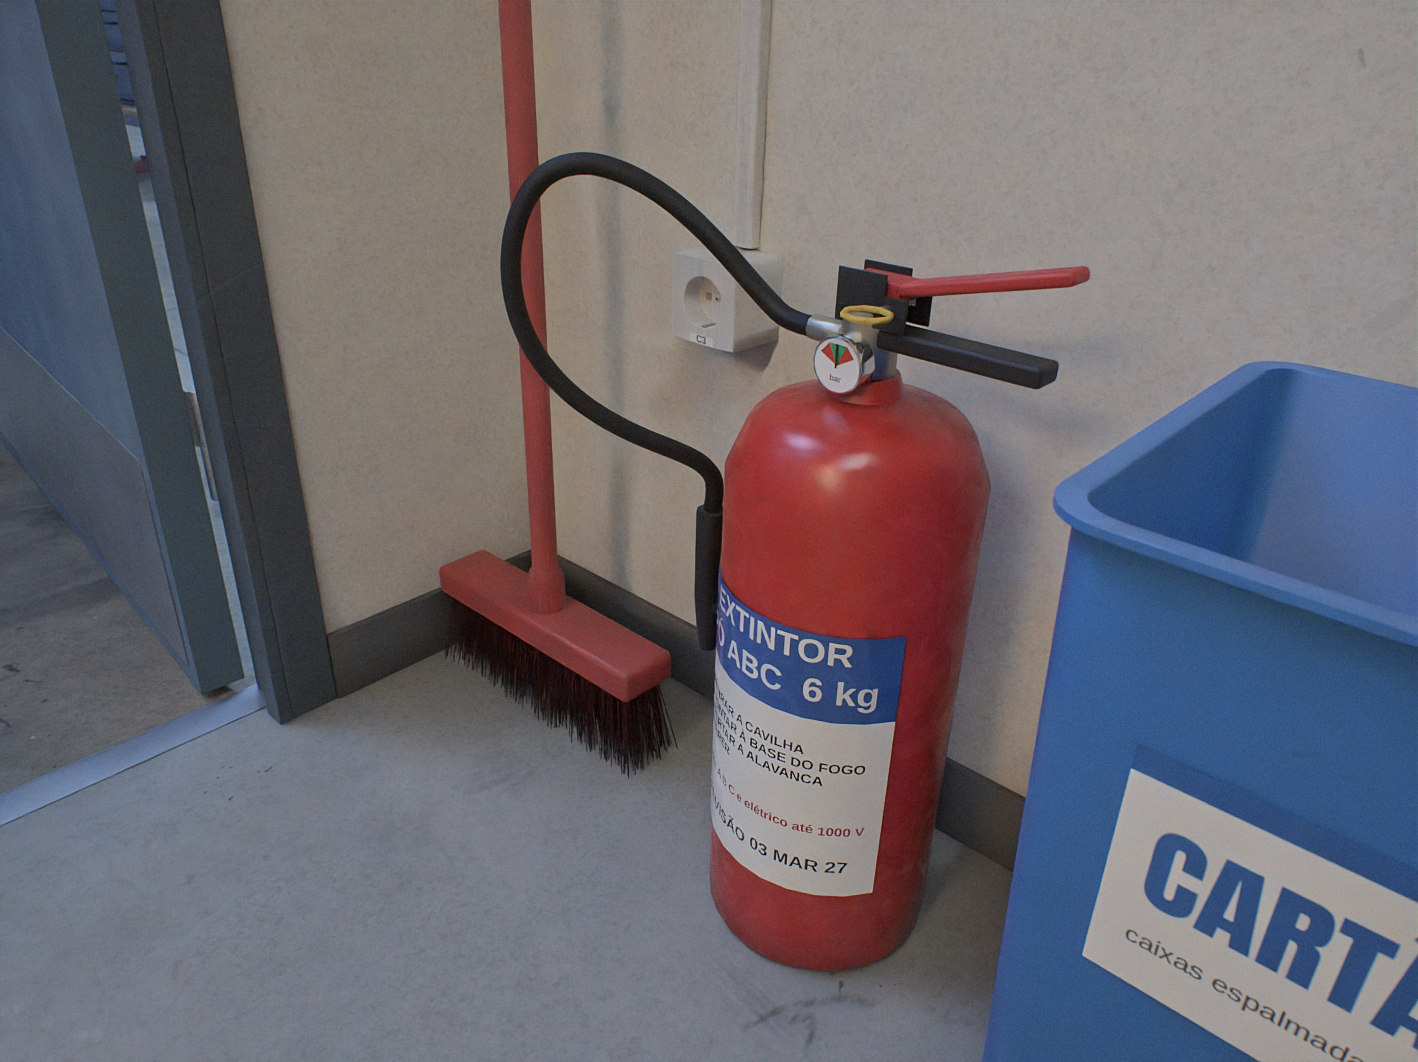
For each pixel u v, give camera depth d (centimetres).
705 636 76.2
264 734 92.9
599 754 91.7
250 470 83.8
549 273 96.3
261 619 89.0
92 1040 65.4
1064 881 43.2
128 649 104.9
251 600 88.7
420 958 71.7
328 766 89.3
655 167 83.1
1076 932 43.8
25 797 84.6
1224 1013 39.9
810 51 70.1
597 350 95.2
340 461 90.4
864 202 71.0
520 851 81.0
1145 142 57.6
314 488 89.4
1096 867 41.8
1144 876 40.2
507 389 101.7
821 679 59.9
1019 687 75.2
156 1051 64.8
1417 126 49.2
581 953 72.5
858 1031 67.5
